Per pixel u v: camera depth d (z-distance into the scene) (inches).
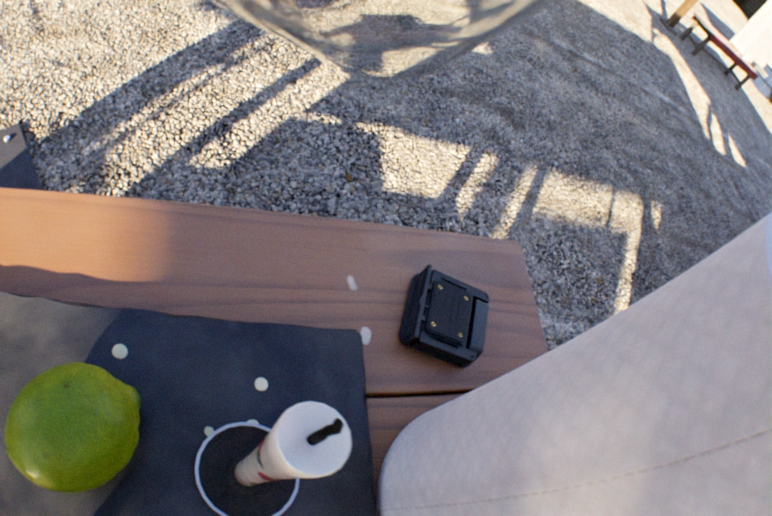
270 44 62.23
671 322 4.59
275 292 11.55
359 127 60.63
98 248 10.23
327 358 10.80
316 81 61.77
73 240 10.04
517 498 5.86
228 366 9.84
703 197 97.13
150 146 47.39
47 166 41.36
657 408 4.18
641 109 105.92
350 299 12.25
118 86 49.44
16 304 8.41
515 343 13.59
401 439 10.45
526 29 97.74
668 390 4.13
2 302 8.27
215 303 10.83
